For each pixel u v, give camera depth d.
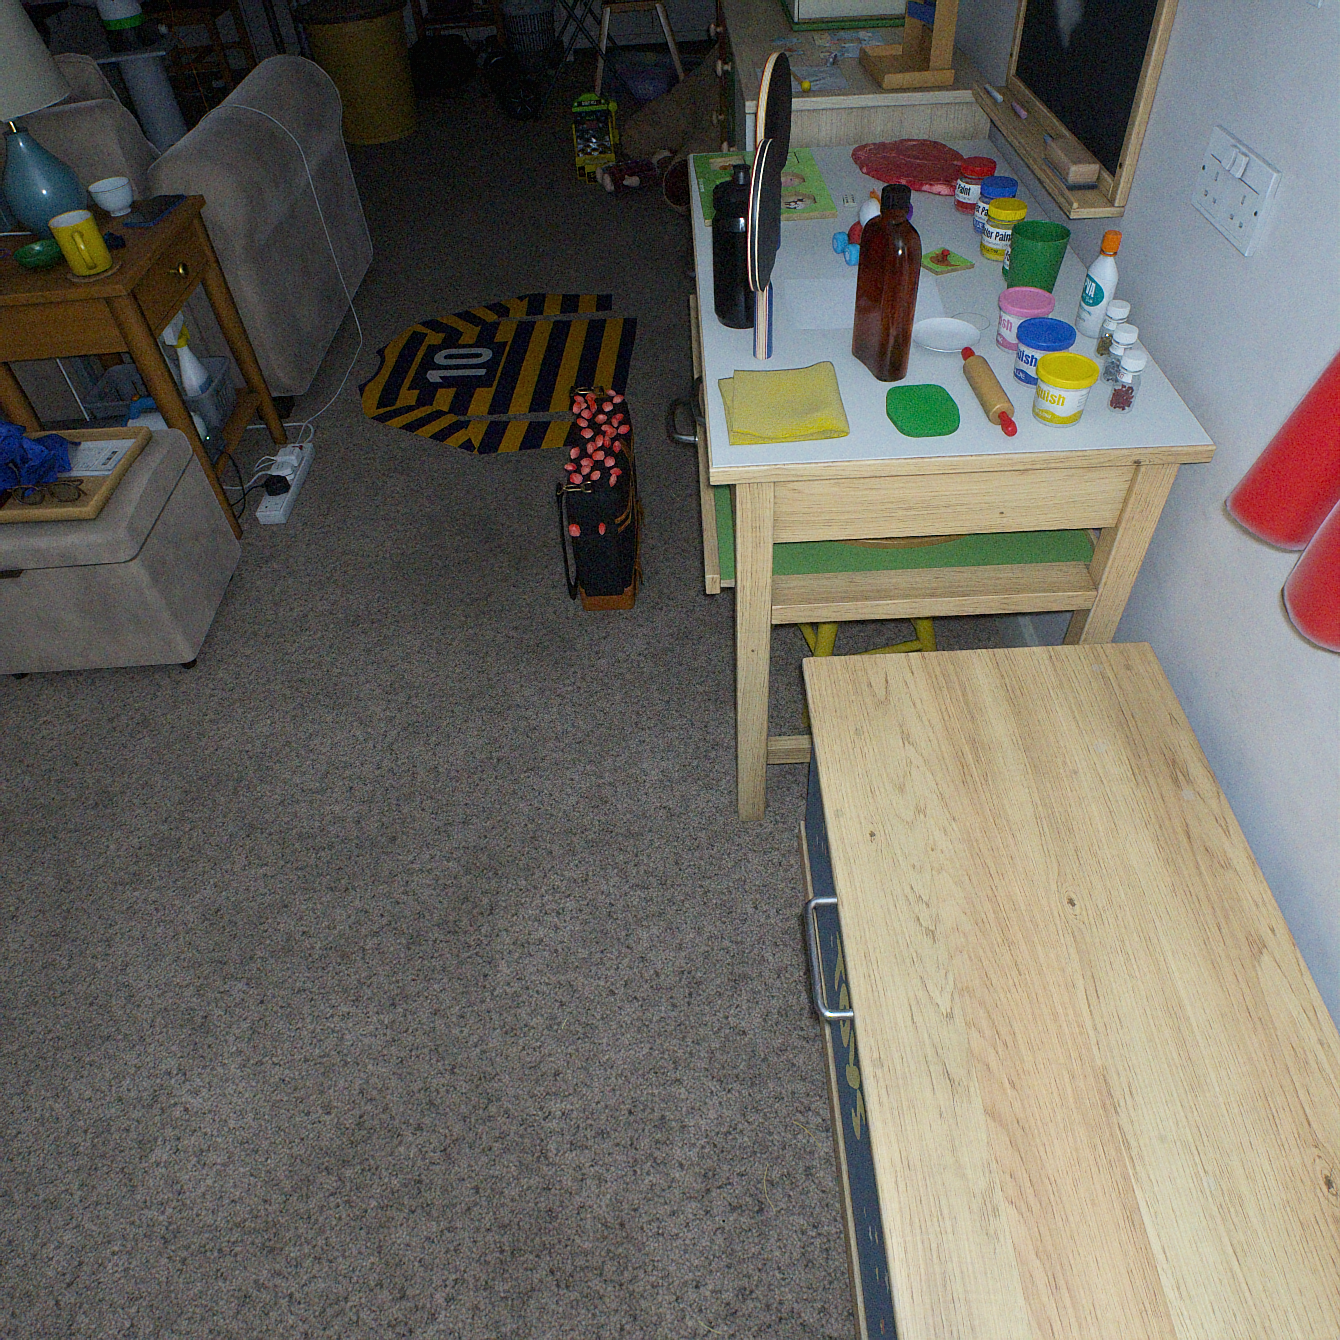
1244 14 0.948
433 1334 1.097
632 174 3.416
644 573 2.018
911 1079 0.833
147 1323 1.114
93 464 1.731
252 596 2.036
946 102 1.679
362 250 2.969
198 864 1.571
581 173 3.611
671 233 3.229
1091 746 1.074
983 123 1.712
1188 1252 0.726
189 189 2.066
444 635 1.920
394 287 3.057
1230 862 0.962
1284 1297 0.700
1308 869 0.929
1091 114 1.309
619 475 1.791
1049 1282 0.719
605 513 1.763
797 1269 1.126
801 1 1.973
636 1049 1.323
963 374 1.147
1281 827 0.973
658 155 3.446
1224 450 1.048
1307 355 0.892
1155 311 1.187
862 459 1.038
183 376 2.130
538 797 1.631
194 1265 1.157
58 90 1.729
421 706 1.790
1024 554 1.278
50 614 1.732
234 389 2.269
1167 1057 0.832
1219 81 1.005
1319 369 0.875
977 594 1.218
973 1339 0.697
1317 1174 0.757
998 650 1.184
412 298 2.993
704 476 1.421
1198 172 1.062
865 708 1.131
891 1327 0.850
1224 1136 0.783
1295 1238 0.727
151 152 2.222
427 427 2.453
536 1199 1.196
